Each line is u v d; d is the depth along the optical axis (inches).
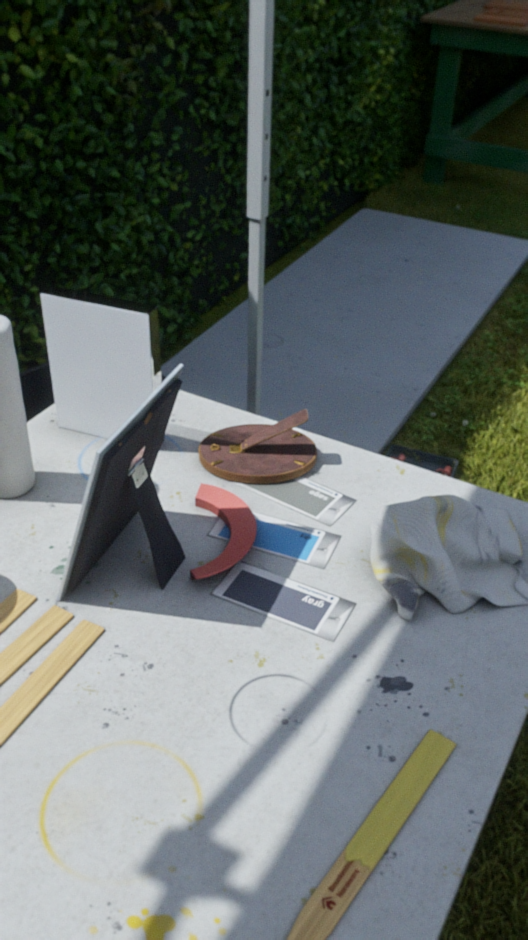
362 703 34.78
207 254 120.04
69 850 29.63
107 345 45.21
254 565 40.97
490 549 40.26
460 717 34.35
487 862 58.47
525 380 110.26
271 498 44.93
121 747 32.91
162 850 29.71
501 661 36.67
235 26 105.73
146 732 33.47
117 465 34.91
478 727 33.99
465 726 34.02
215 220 117.42
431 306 123.45
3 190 81.57
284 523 43.37
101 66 87.74
